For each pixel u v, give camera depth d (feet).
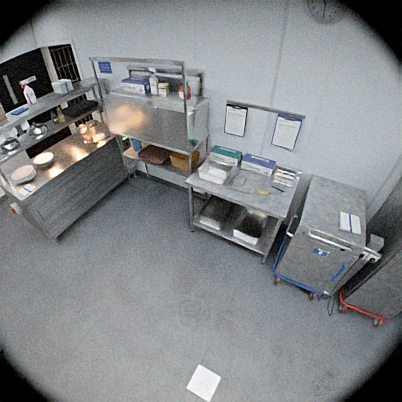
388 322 6.365
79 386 5.505
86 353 6.195
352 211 5.760
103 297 7.511
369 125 5.331
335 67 4.932
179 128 6.863
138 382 5.678
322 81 5.303
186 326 6.809
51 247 9.040
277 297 7.372
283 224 9.271
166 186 11.689
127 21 6.819
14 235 9.512
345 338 6.232
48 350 6.175
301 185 7.649
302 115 6.133
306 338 6.363
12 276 8.012
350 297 6.257
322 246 5.591
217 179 7.048
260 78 6.080
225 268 8.229
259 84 6.207
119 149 9.501
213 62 6.446
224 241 9.095
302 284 7.164
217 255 8.635
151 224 9.847
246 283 7.785
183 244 9.042
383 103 4.815
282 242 8.360
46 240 9.306
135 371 5.886
